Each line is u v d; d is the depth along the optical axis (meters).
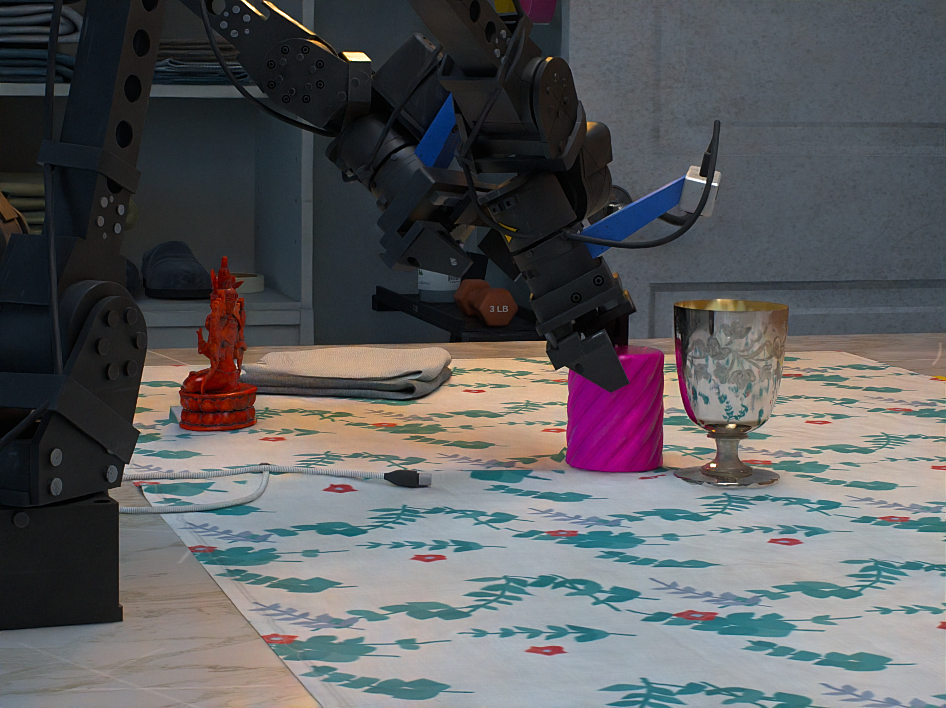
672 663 1.263
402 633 1.320
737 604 1.401
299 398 2.206
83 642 1.294
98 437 1.339
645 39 3.214
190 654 1.272
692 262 3.270
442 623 1.345
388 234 1.910
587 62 3.196
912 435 2.040
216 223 4.096
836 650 1.296
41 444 1.304
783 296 3.323
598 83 3.204
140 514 1.651
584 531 1.609
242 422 2.024
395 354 2.333
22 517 1.309
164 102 4.048
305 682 1.215
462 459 1.887
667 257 3.259
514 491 1.752
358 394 2.209
